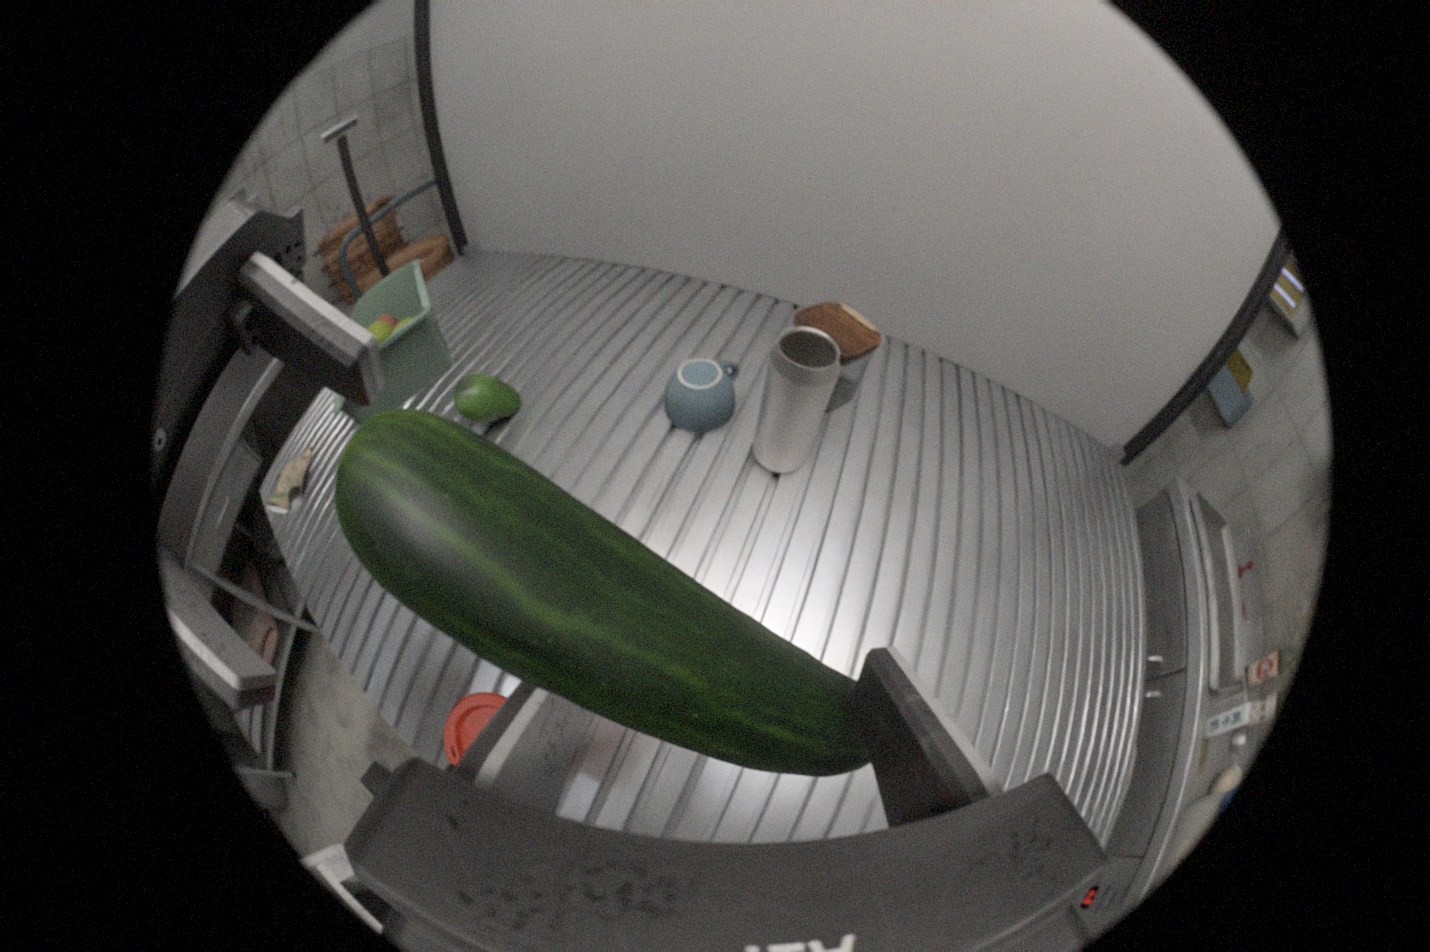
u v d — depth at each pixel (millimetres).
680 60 312
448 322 568
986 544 409
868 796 252
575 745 69
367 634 270
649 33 271
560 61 311
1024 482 468
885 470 456
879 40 222
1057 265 367
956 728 55
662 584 67
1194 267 190
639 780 252
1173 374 341
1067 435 540
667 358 547
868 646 339
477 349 525
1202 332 244
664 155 463
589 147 467
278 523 291
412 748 613
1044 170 270
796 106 347
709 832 236
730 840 225
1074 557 403
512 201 594
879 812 241
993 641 346
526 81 341
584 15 229
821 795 254
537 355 520
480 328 560
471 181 552
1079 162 226
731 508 425
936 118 292
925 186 382
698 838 224
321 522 321
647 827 225
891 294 547
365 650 254
